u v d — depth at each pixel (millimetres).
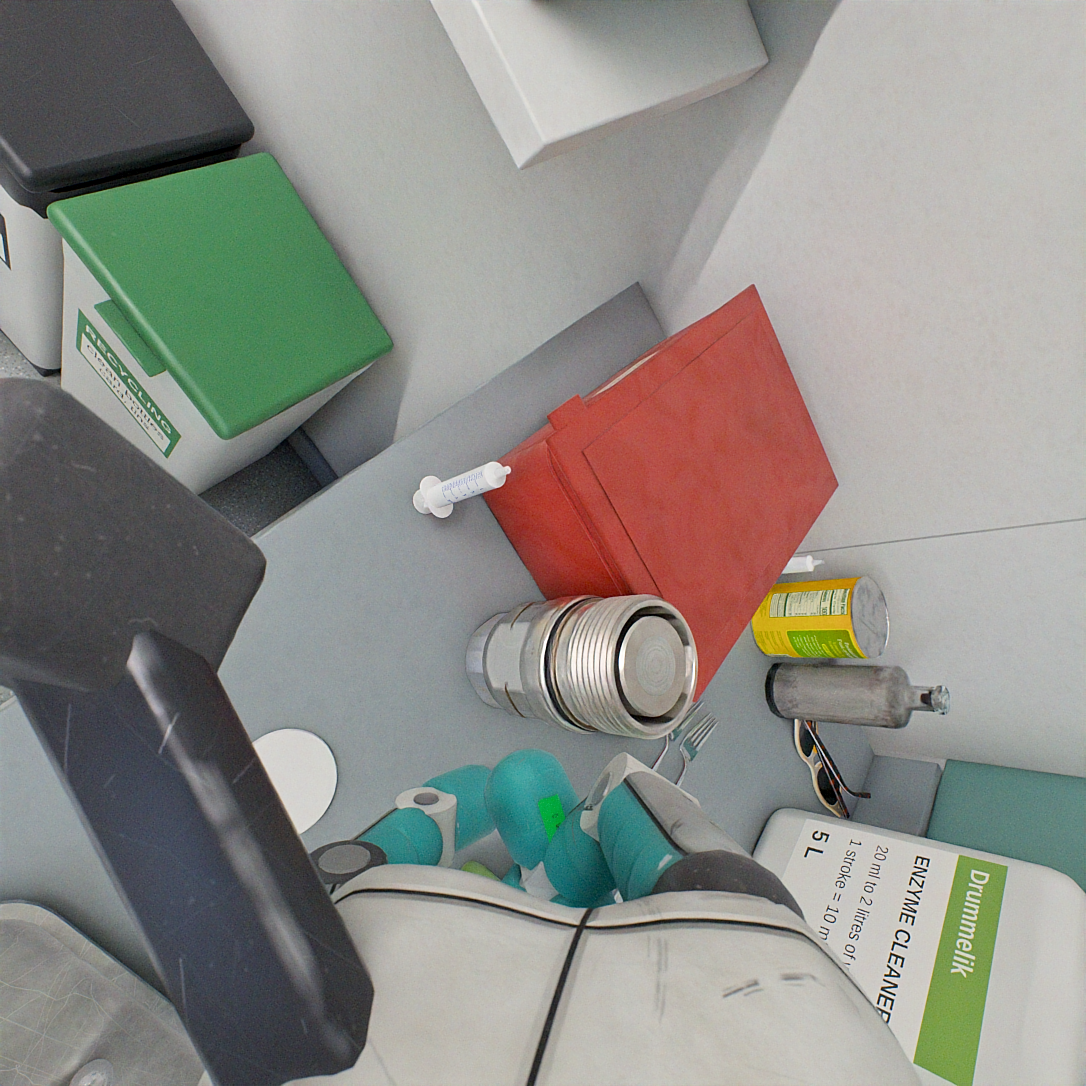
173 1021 269
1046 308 418
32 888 260
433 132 621
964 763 693
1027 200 392
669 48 347
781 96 435
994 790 651
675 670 325
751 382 475
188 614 51
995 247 415
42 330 860
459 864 385
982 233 414
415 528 392
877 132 415
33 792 263
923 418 506
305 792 328
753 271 516
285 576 338
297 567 343
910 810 668
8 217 655
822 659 697
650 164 514
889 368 498
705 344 443
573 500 358
